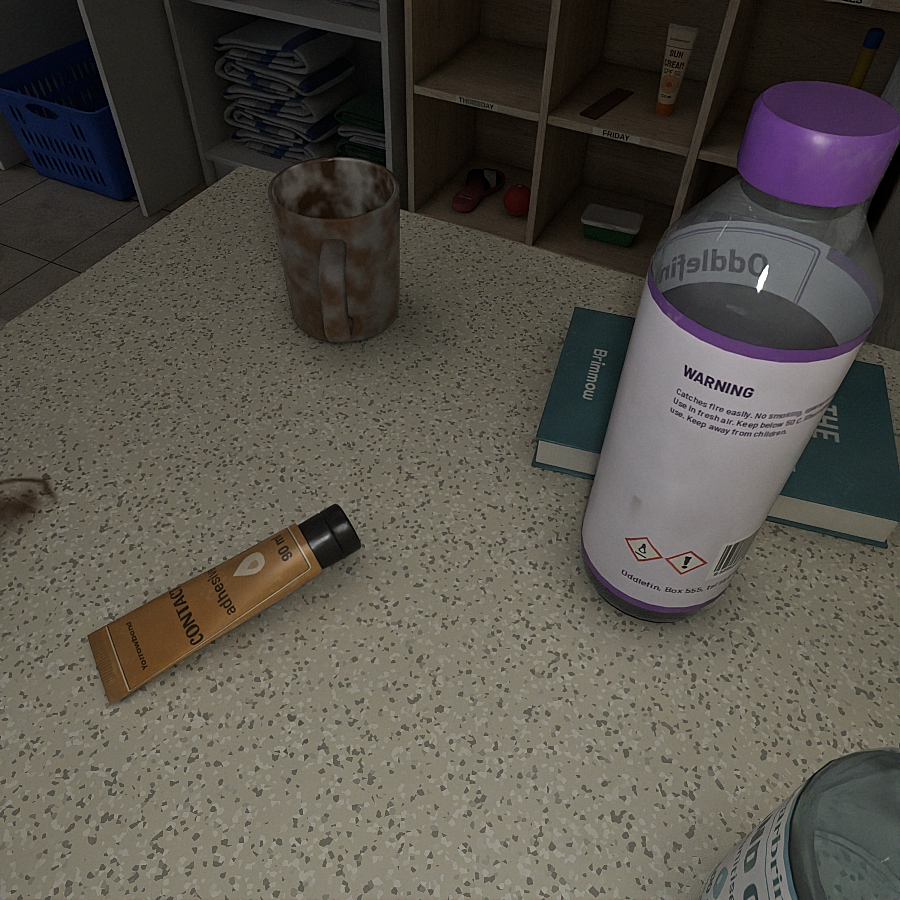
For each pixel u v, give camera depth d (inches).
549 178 67.64
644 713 13.11
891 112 8.31
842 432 16.64
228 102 80.95
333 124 78.13
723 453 10.50
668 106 60.96
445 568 15.08
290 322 20.39
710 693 13.39
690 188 61.13
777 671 13.71
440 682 13.42
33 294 69.01
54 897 11.01
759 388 9.55
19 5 79.70
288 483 16.50
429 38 64.44
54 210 79.11
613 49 68.39
